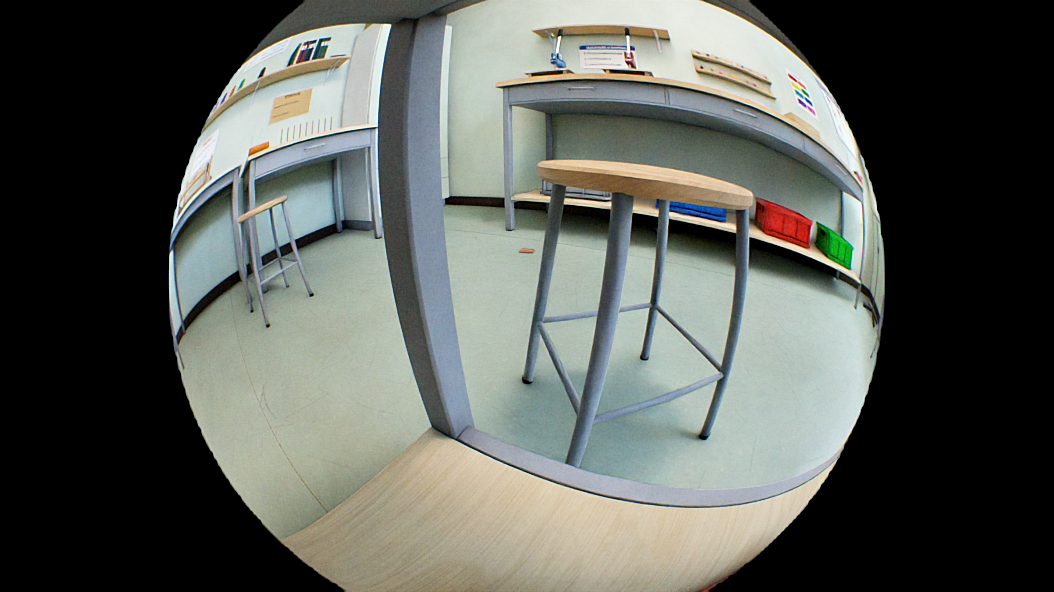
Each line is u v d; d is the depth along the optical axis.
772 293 0.988
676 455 0.428
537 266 1.281
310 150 1.145
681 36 1.202
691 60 1.287
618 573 0.127
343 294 1.059
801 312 0.807
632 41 1.433
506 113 1.513
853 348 0.409
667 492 0.218
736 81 1.134
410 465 0.264
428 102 0.194
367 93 1.543
